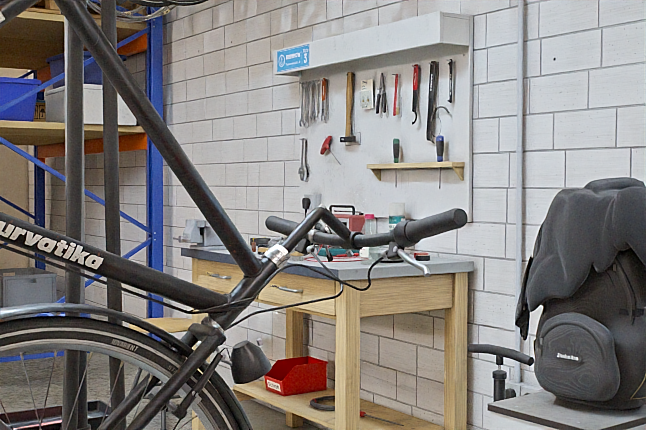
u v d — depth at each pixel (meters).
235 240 1.436
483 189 3.198
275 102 4.397
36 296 6.569
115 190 1.511
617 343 2.076
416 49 3.459
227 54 4.810
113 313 1.328
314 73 4.061
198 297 1.399
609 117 2.737
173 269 5.439
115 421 1.385
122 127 5.323
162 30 5.342
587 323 2.090
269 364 1.462
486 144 3.181
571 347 2.112
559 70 2.897
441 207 3.353
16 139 6.306
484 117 3.189
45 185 7.607
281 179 4.361
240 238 1.443
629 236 2.041
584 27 2.810
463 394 3.225
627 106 2.685
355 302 2.940
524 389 2.982
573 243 2.098
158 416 4.330
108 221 1.508
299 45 3.895
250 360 1.439
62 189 7.211
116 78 1.320
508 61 3.085
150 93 5.403
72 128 1.467
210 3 4.968
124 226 6.100
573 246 2.097
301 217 4.215
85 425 1.583
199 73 5.096
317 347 4.124
